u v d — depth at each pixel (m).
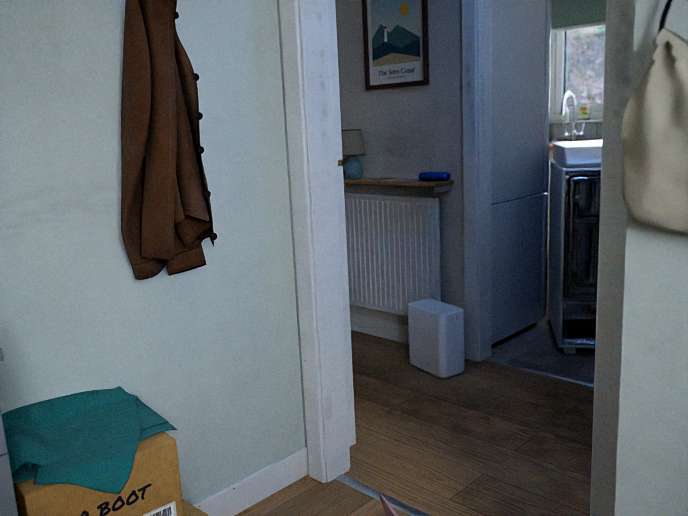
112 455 1.323
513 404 2.584
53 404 1.492
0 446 1.060
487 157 2.915
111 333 1.603
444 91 2.929
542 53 3.231
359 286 3.415
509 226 3.181
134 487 1.361
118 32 1.534
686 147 0.887
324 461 2.070
